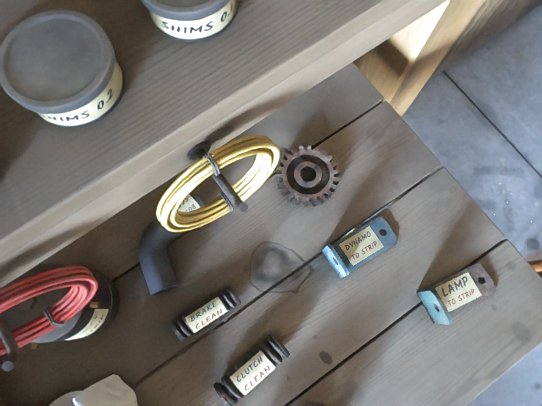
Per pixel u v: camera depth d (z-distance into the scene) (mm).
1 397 685
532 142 1704
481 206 1640
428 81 1776
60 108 287
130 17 349
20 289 329
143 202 769
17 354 323
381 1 350
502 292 723
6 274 351
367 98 816
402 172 778
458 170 1678
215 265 739
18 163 318
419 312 716
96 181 314
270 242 748
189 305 723
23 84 291
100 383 660
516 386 1478
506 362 695
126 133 323
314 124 804
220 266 739
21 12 351
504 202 1643
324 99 817
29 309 537
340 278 732
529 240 1605
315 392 686
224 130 372
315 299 723
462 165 1683
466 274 725
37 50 298
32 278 336
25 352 706
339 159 786
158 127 324
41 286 336
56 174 315
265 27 345
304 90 406
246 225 756
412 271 733
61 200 310
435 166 781
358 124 803
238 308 721
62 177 315
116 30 346
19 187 313
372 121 804
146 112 327
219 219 760
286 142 795
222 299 725
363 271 734
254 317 717
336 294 725
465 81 1775
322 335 708
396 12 383
